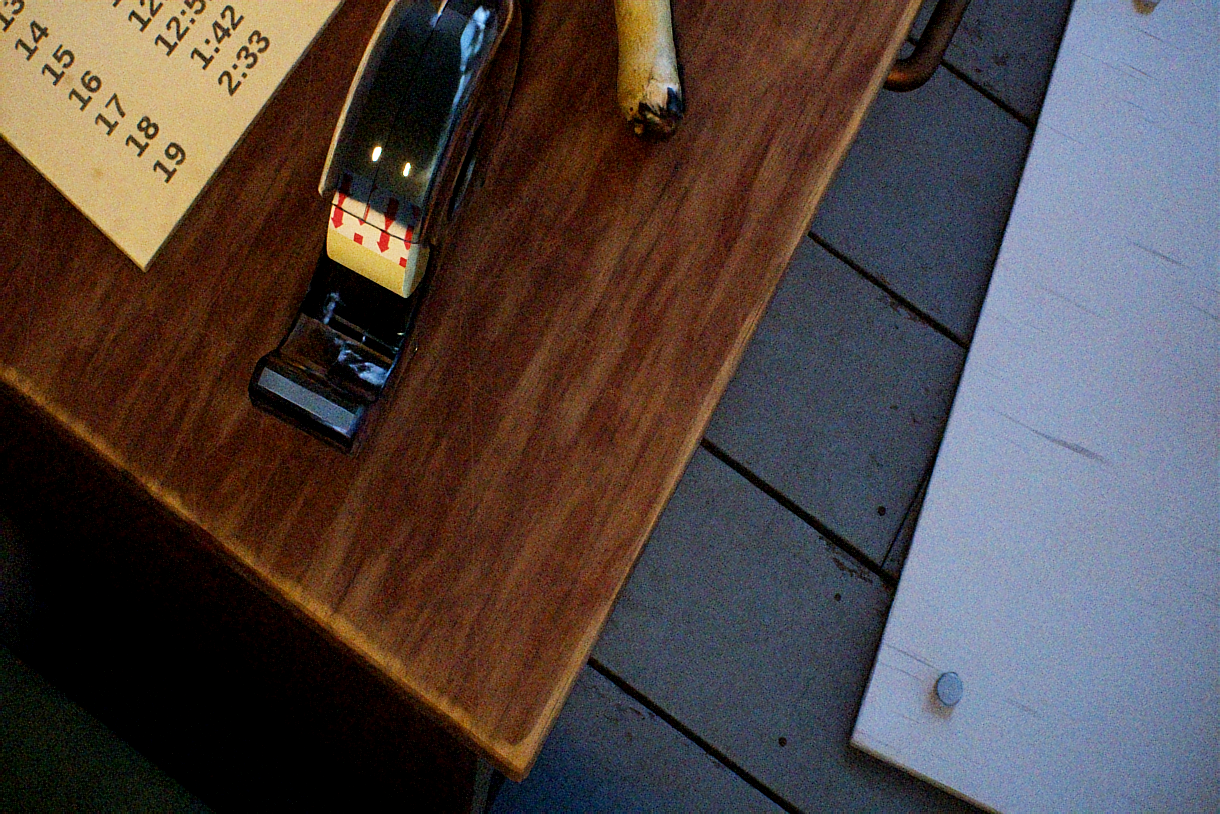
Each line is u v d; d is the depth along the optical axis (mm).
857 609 1402
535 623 498
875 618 1401
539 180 523
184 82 520
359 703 801
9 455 880
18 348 506
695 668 1387
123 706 1360
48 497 917
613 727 1375
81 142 515
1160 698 1384
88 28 521
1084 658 1388
